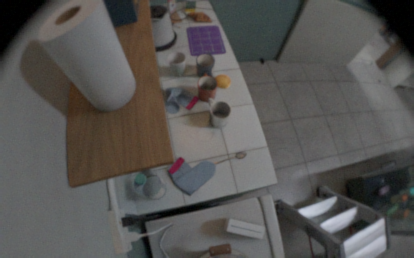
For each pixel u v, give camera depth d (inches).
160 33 31.93
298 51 66.06
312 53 67.38
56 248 10.63
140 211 31.28
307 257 62.09
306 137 68.87
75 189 15.28
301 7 44.34
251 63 73.18
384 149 70.30
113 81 12.07
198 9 39.08
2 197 6.72
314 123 69.99
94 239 16.51
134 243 27.46
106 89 12.26
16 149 8.34
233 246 30.95
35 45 9.27
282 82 72.30
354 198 60.72
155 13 28.06
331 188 66.23
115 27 16.71
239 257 24.85
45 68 11.28
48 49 7.11
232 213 31.78
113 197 22.25
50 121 12.46
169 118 33.87
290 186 65.77
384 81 77.97
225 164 32.94
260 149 33.56
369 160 68.89
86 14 6.64
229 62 36.26
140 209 31.33
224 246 25.89
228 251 25.80
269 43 63.09
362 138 70.33
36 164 10.34
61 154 13.82
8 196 7.22
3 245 5.97
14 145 8.16
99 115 15.03
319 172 66.98
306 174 66.65
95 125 14.88
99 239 17.49
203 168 32.49
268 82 71.94
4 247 6.00
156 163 14.56
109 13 14.48
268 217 31.99
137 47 16.28
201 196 32.01
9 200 7.25
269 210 32.18
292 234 63.25
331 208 53.46
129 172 14.58
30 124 9.86
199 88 30.92
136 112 15.15
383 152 70.01
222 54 36.56
